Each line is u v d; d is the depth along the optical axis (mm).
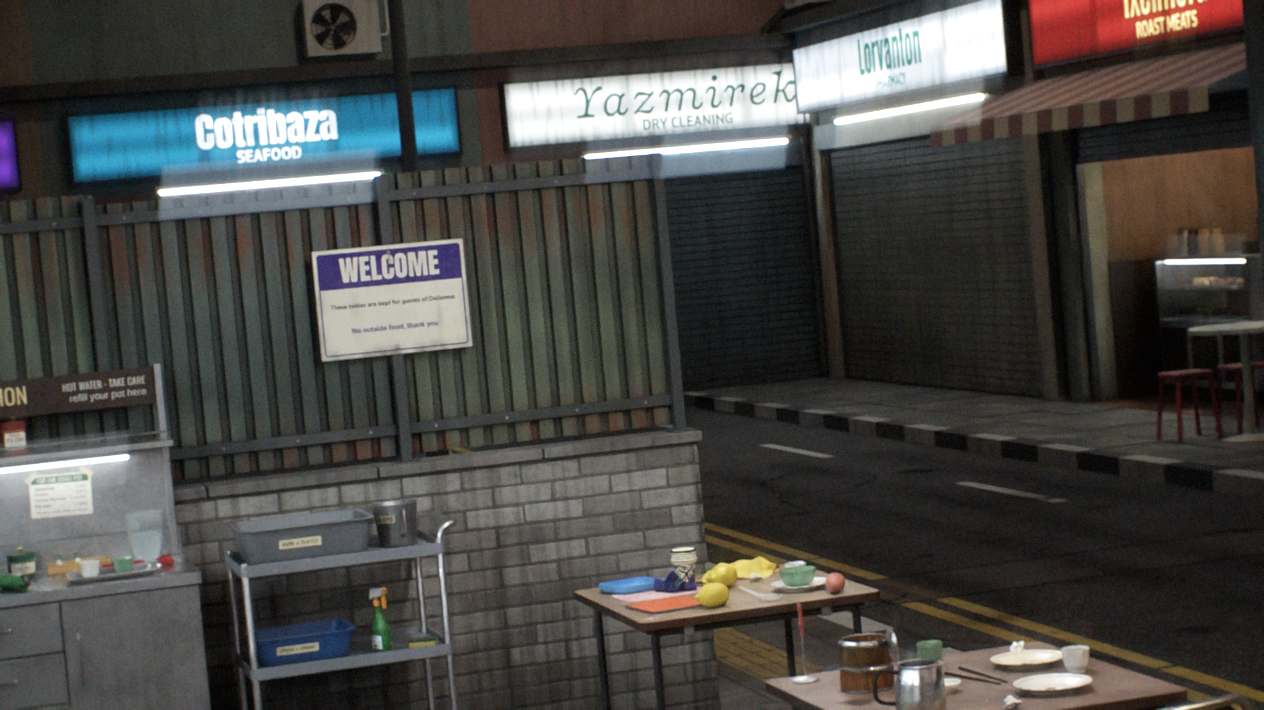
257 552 8601
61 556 8888
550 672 9441
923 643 6320
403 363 9313
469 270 9449
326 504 9195
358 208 9309
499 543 9377
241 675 8964
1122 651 10246
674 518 9556
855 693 6024
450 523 8718
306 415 9277
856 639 6129
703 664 9603
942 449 18821
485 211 9437
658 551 9544
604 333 9575
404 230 9356
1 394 8805
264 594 9143
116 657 8372
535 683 9429
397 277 9294
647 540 9530
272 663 8671
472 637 9358
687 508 9569
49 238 9009
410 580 9291
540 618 9425
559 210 9537
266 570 8538
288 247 9242
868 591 7560
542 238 9522
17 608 8281
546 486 9418
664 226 9571
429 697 9152
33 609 8295
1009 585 12173
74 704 8339
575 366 9571
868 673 6014
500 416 9459
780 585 7753
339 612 9220
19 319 9009
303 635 8674
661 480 9540
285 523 8948
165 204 9118
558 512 9432
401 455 9331
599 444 9447
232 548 9107
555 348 9528
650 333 9624
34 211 9014
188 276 9165
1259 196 7180
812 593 7618
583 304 9550
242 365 9230
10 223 8956
